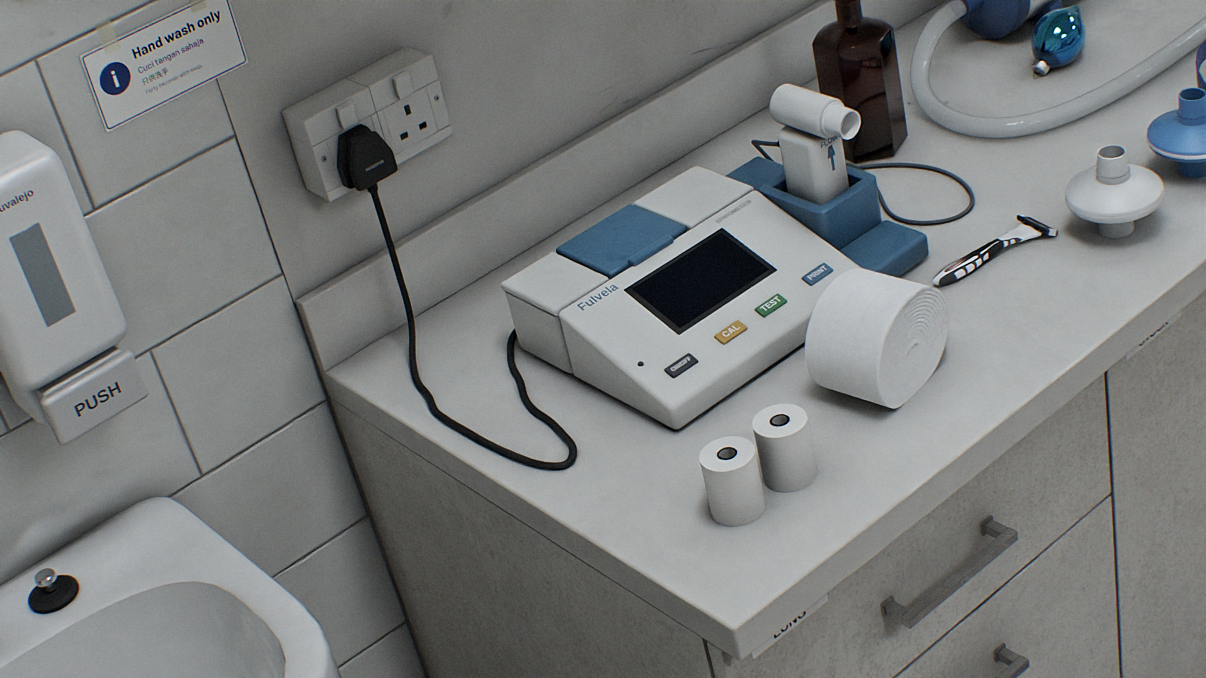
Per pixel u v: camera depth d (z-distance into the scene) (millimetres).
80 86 1543
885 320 1512
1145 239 1691
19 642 1566
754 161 1858
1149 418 1722
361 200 1770
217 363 1724
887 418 1549
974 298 1669
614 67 1919
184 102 1612
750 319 1643
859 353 1521
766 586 1407
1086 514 1707
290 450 1813
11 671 1556
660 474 1549
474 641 1850
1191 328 1719
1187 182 1758
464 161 1834
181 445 1728
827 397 1591
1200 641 1951
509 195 1865
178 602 1609
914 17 2171
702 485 1526
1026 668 1662
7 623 1592
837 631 1506
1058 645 1751
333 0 1676
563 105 1892
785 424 1475
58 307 1491
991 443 1517
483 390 1707
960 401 1548
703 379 1594
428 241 1818
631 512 1515
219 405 1741
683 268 1683
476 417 1673
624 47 1919
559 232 1922
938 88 2018
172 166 1626
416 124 1725
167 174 1625
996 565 1630
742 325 1634
